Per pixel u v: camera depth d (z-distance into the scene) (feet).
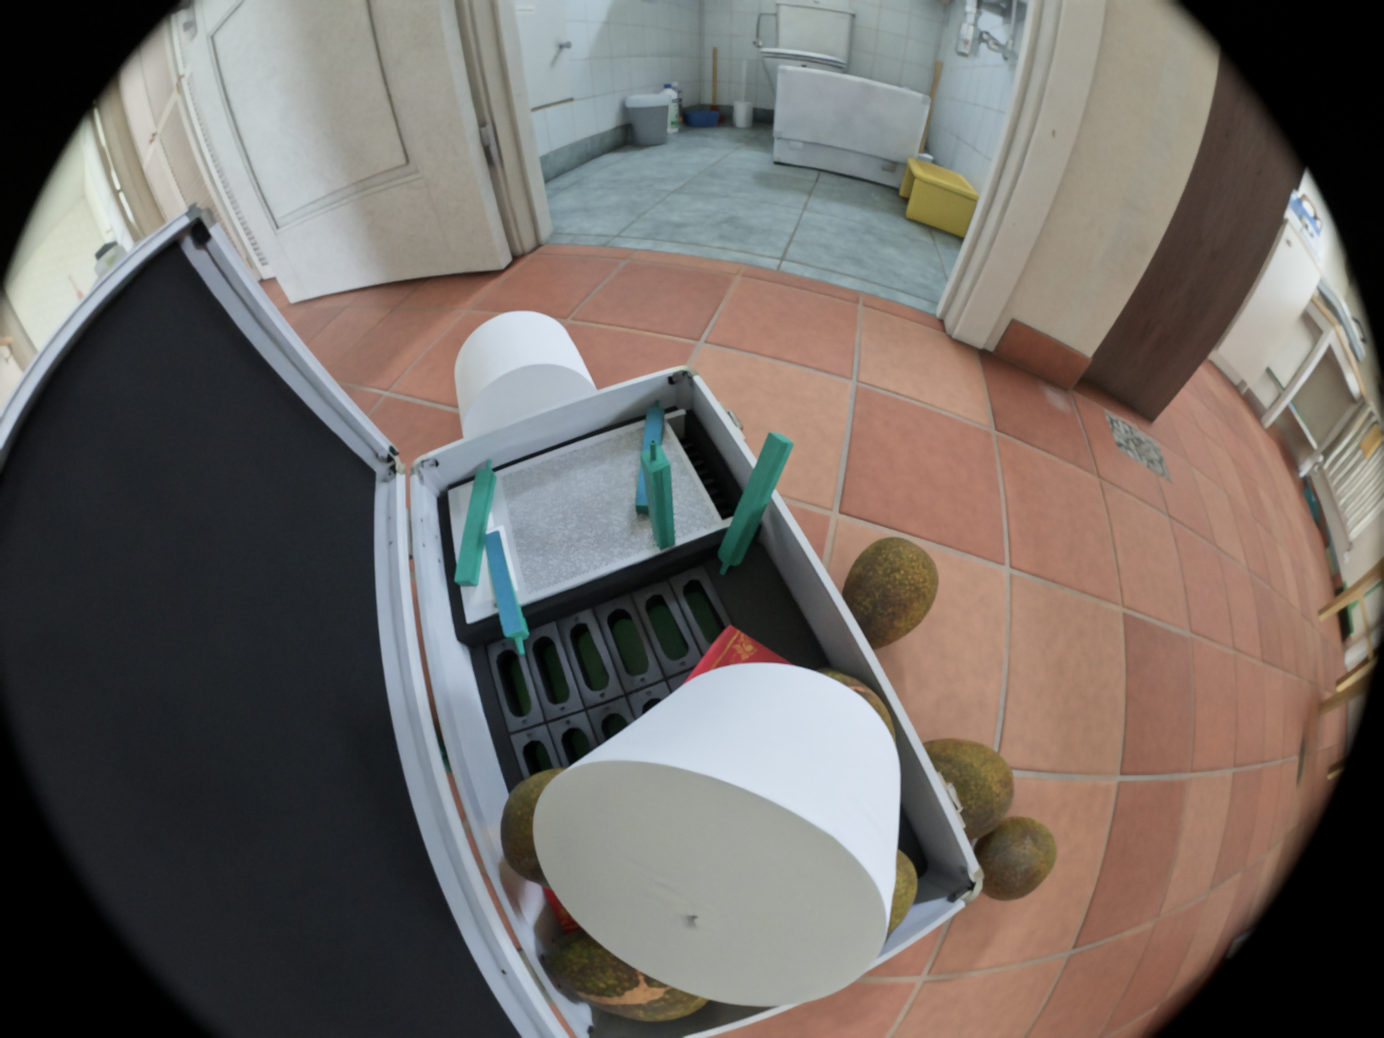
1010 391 1.613
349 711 0.534
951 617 1.084
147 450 0.250
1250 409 2.034
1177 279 0.895
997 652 1.014
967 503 1.290
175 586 0.270
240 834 0.202
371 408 1.610
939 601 1.113
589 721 0.865
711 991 0.296
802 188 3.031
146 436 0.249
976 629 1.058
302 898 0.221
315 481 0.674
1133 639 0.955
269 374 0.570
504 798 0.739
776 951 0.271
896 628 0.887
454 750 0.648
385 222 1.853
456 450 1.043
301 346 0.615
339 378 1.763
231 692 0.309
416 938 0.335
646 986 0.393
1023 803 0.758
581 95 3.030
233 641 0.348
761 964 0.275
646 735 0.414
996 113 1.808
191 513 0.328
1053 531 1.217
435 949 0.347
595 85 3.108
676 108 4.343
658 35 3.419
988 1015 0.345
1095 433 1.495
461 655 0.892
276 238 1.846
